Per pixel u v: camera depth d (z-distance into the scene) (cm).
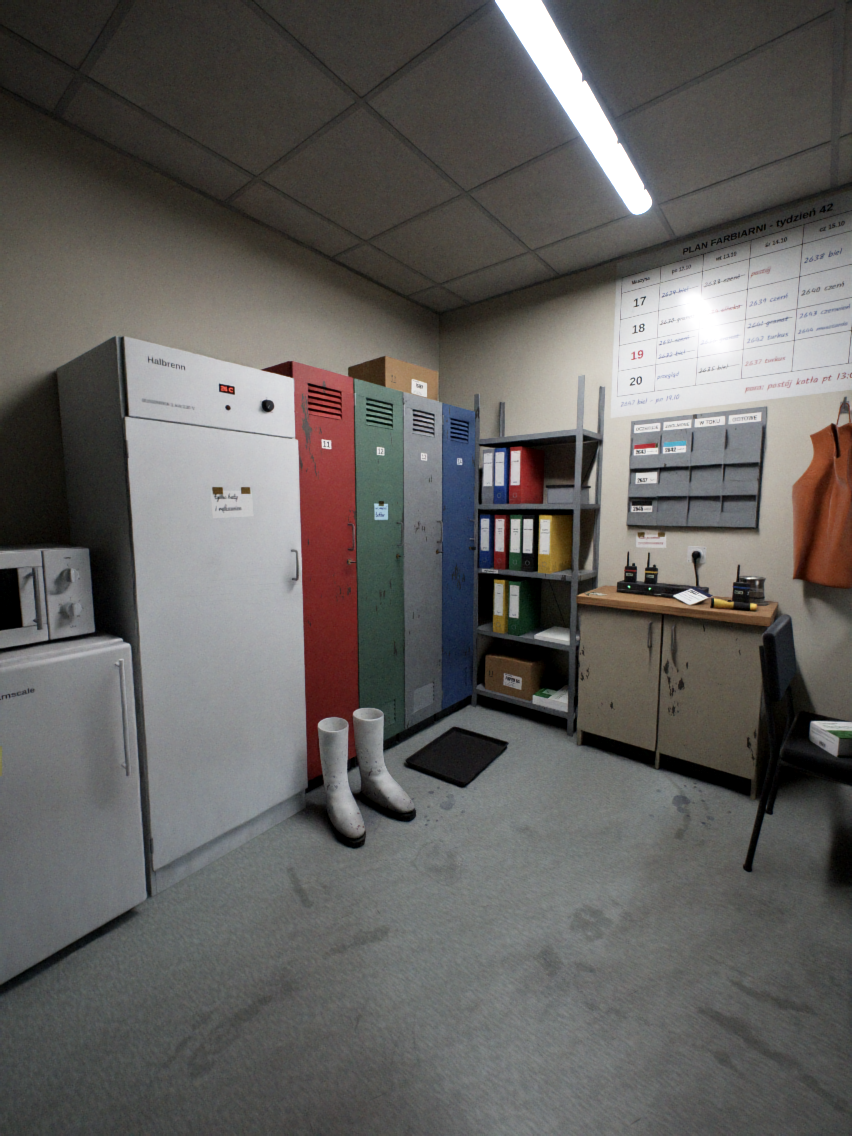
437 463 262.6
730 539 240.4
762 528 232.0
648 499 261.7
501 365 309.9
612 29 137.5
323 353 262.6
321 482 203.0
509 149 182.3
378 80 153.2
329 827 191.4
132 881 147.5
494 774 229.3
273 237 235.4
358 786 219.5
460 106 163.0
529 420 301.1
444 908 152.8
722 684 211.6
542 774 229.3
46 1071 109.8
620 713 240.1
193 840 165.0
